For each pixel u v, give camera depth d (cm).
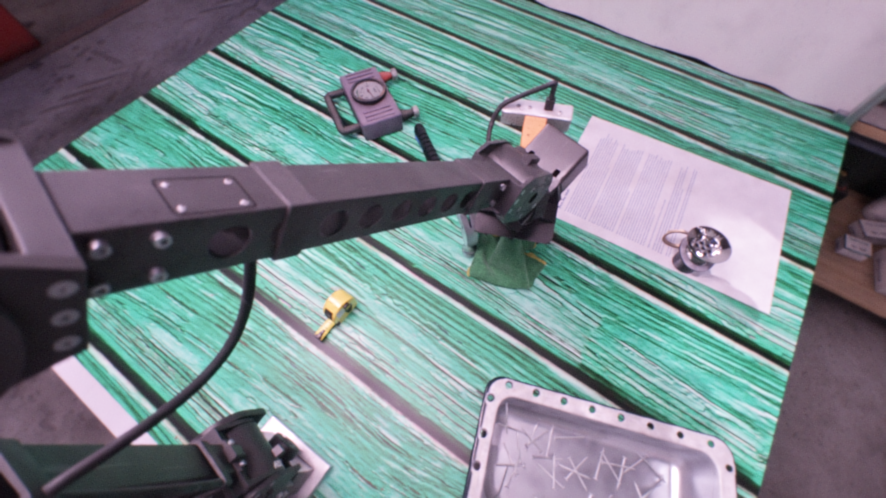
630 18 97.2
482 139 83.8
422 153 81.9
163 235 13.1
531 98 89.8
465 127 85.5
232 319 64.7
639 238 71.9
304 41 100.1
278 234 17.8
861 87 82.0
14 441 18.8
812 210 74.8
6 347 9.6
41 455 19.8
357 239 72.0
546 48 98.5
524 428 56.6
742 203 75.6
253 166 17.9
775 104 88.7
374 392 59.2
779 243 71.3
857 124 88.5
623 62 95.8
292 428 56.8
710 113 87.3
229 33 232.3
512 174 37.1
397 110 81.0
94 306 65.9
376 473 54.1
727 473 47.0
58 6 246.0
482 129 85.2
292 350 62.2
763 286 67.3
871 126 87.4
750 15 83.7
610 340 62.9
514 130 85.0
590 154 81.6
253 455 38.5
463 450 55.4
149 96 90.4
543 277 68.2
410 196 23.9
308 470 50.7
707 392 59.0
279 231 17.7
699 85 91.8
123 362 61.4
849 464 124.2
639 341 62.8
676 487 52.8
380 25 103.3
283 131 85.0
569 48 98.5
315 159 81.2
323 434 56.4
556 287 67.3
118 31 233.5
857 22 74.9
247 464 37.6
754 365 60.9
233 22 237.5
